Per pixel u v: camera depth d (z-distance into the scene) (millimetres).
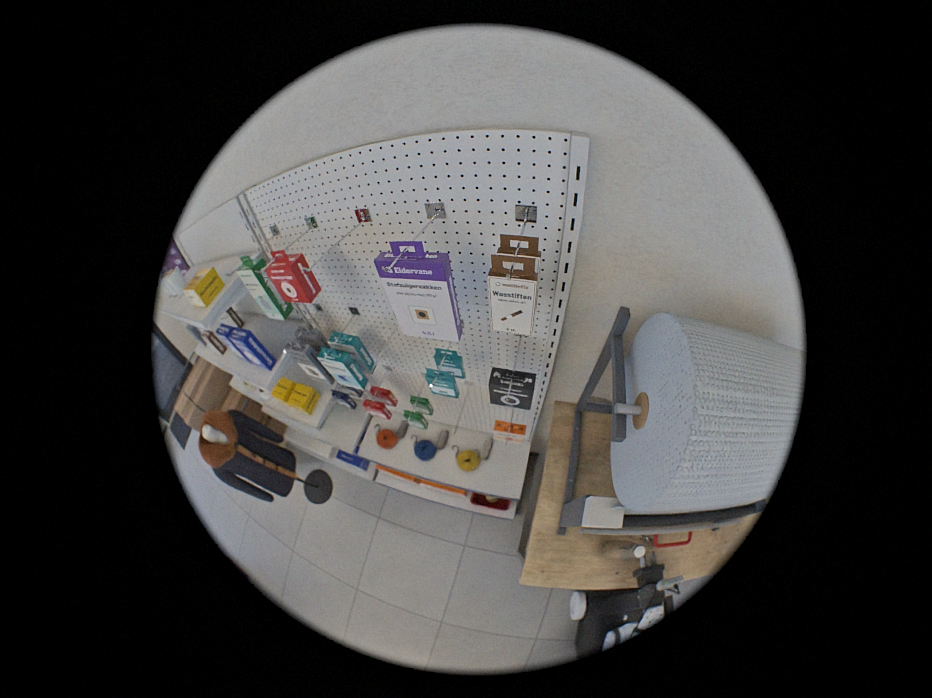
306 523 1480
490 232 511
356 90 323
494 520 1516
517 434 910
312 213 541
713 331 368
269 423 1706
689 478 302
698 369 319
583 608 947
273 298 615
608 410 951
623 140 329
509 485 1234
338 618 1024
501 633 1012
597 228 490
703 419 295
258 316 1027
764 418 264
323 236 598
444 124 384
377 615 1086
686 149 288
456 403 1205
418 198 478
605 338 735
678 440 326
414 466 1322
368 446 1397
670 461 332
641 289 571
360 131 405
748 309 478
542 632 988
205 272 513
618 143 337
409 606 1151
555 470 906
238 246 681
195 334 883
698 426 296
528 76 280
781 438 246
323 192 488
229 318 918
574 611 1016
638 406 500
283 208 534
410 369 1053
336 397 1045
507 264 434
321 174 449
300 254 504
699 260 452
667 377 409
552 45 217
